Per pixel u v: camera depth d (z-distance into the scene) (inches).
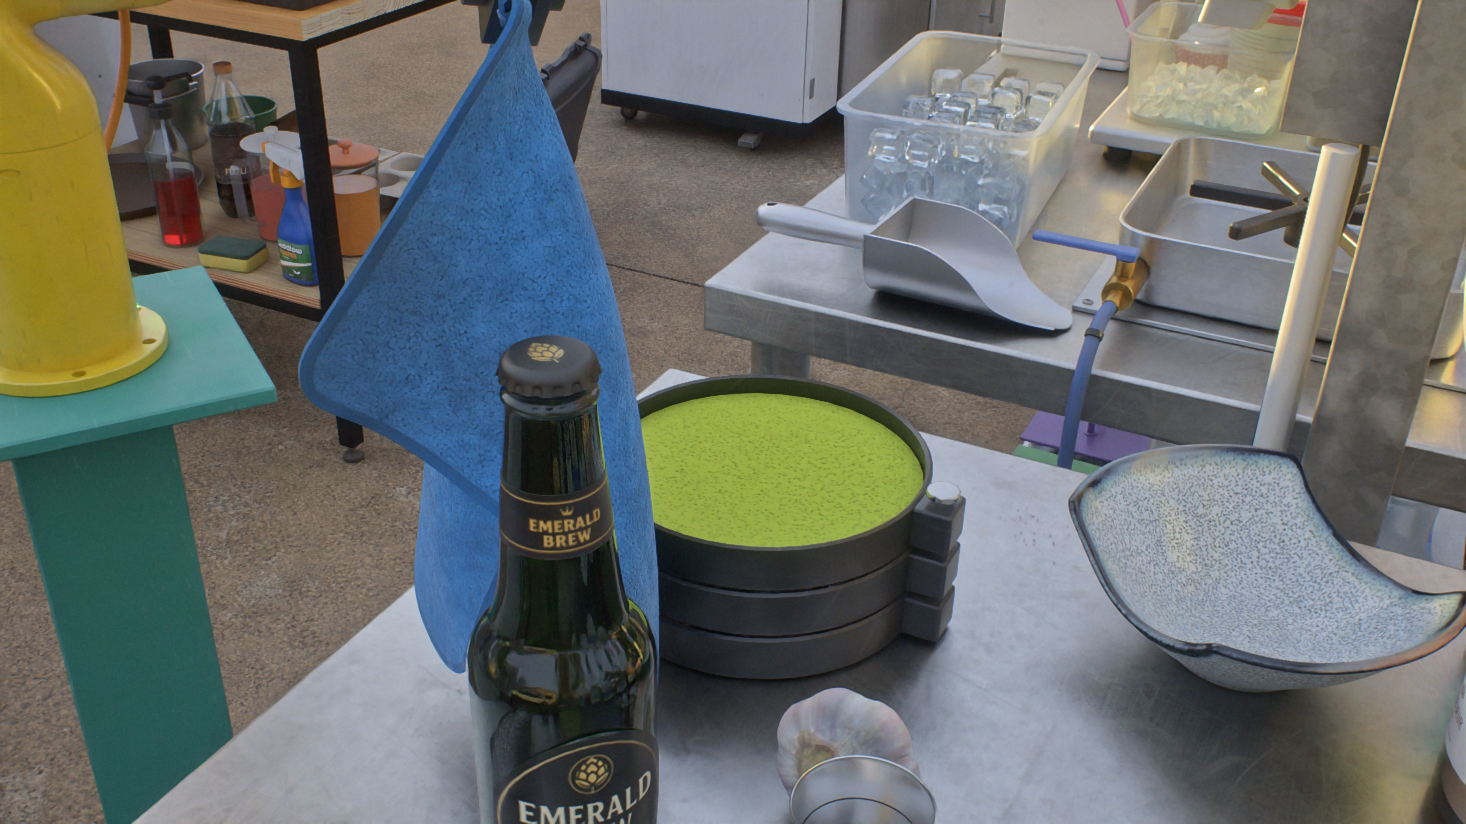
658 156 150.70
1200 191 42.36
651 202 139.32
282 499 92.64
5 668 77.69
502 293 18.90
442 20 196.40
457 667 22.75
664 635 25.07
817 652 24.80
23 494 37.11
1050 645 26.00
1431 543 77.06
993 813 22.36
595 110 163.64
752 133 151.73
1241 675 22.98
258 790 22.44
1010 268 40.87
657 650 21.53
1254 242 43.91
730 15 146.09
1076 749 23.65
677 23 149.18
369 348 18.63
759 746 23.55
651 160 149.59
